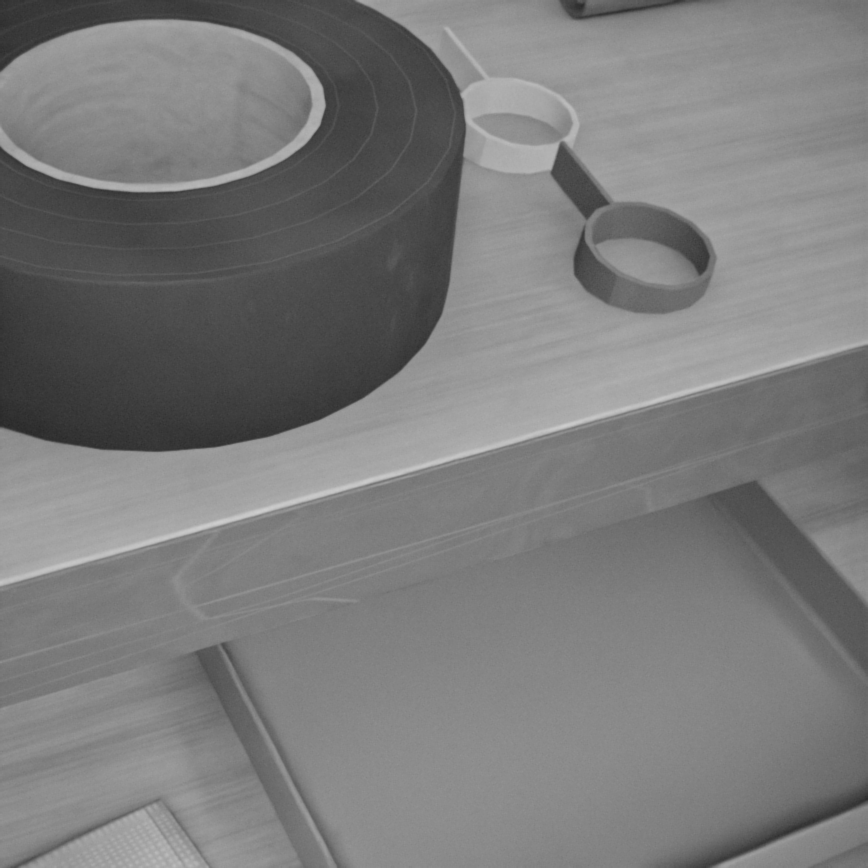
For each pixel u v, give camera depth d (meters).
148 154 0.436
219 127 0.427
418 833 0.789
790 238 0.430
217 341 0.341
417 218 0.354
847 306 0.408
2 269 0.332
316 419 0.369
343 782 0.811
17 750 0.826
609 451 0.383
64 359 0.344
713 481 0.409
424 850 0.782
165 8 0.416
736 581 0.918
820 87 0.491
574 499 0.390
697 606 0.903
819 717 0.846
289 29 0.409
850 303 0.409
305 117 0.396
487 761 0.822
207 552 0.350
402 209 0.350
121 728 0.838
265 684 0.856
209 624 0.367
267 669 0.864
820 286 0.414
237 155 0.430
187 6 0.417
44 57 0.399
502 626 0.890
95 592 0.344
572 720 0.843
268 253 0.337
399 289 0.363
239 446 0.364
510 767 0.820
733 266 0.419
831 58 0.506
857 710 0.850
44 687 0.358
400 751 0.826
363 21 0.413
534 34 0.510
